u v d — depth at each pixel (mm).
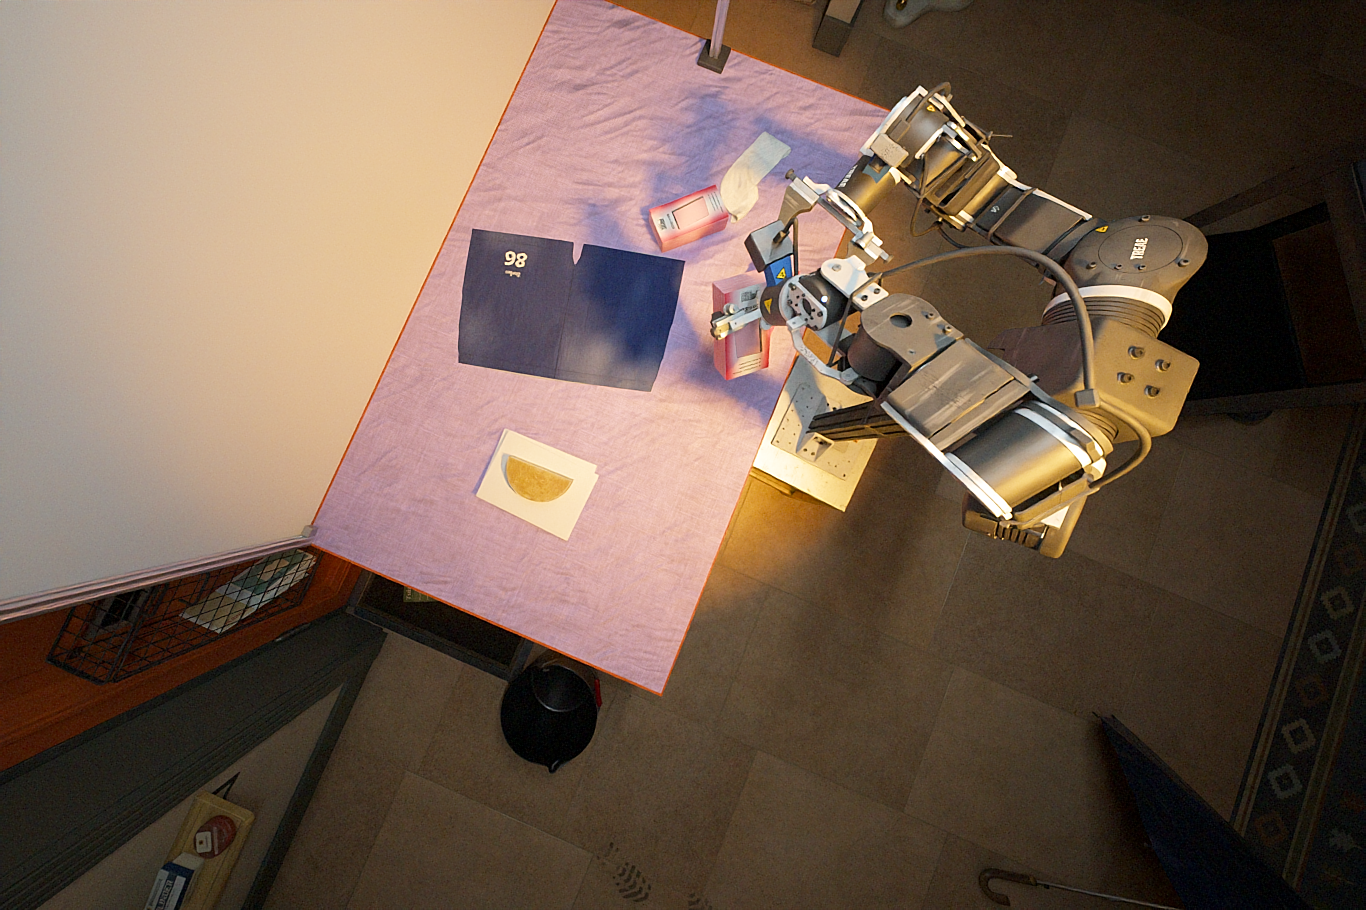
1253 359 1474
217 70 434
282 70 487
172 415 520
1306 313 1687
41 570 458
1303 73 1760
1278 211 1717
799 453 1146
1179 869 1020
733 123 895
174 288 472
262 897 1484
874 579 1607
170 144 422
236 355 565
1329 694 1577
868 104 899
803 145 892
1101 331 412
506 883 1525
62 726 798
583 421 849
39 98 338
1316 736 1566
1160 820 1106
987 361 307
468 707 1568
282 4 463
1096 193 1720
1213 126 1742
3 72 318
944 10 1769
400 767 1553
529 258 869
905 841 1540
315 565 1142
